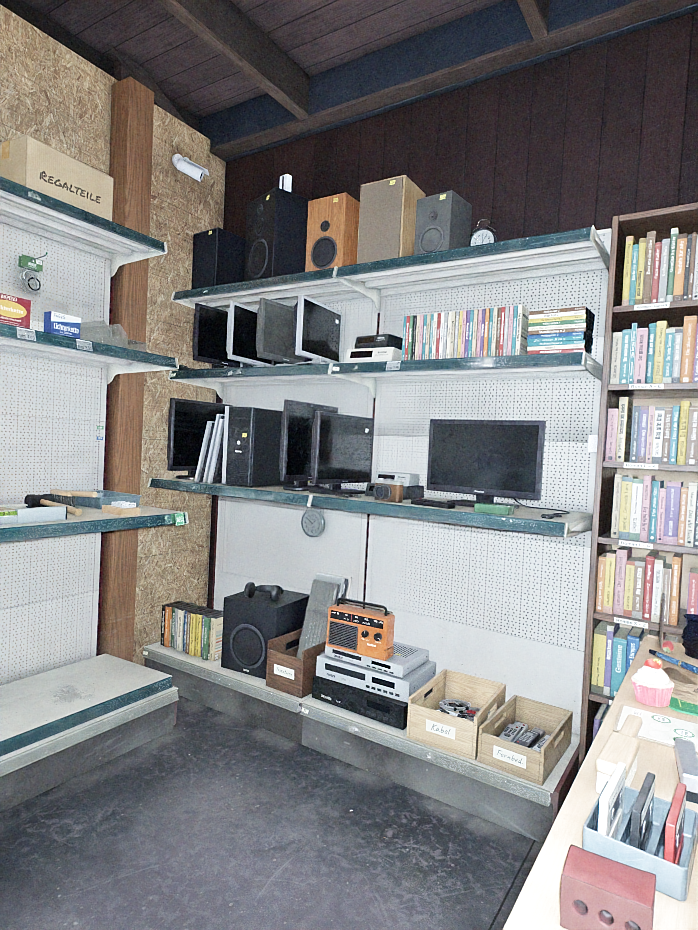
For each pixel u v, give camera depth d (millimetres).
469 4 2421
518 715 2282
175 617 2940
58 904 1562
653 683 1063
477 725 2022
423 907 1607
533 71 2445
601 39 2286
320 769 2255
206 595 3489
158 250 2503
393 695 2246
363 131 2899
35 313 2547
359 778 2207
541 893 598
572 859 575
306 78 2903
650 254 1945
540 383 2335
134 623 2903
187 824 1900
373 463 2759
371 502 2221
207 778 2160
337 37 2647
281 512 3066
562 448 2288
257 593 2820
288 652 2651
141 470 3050
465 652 2505
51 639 2599
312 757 2338
